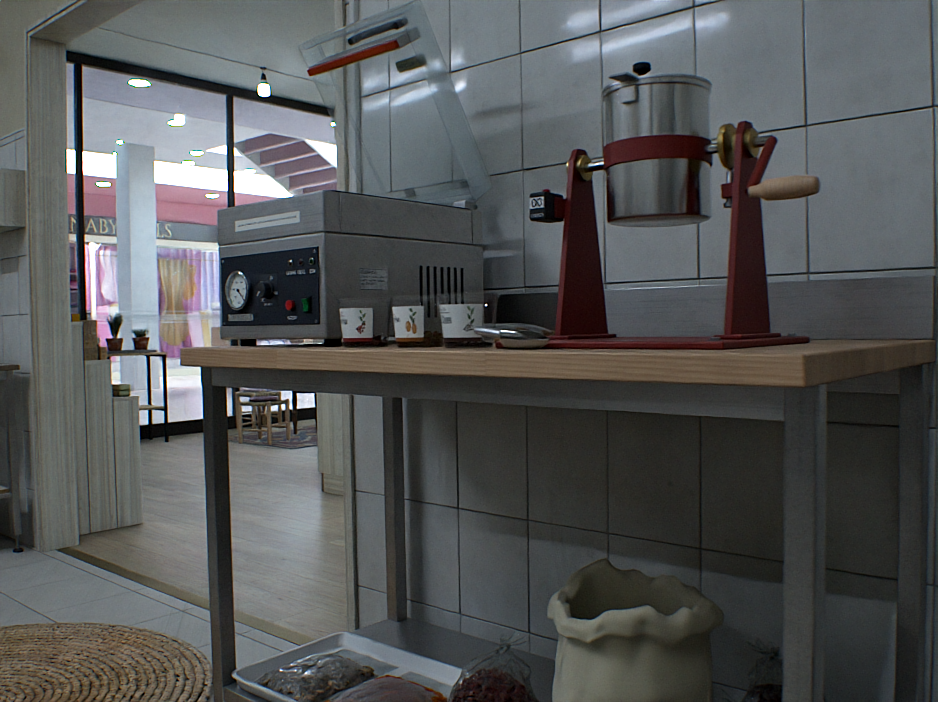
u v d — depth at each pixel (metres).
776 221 1.480
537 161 1.811
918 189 1.325
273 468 5.662
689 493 1.607
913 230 1.333
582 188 1.326
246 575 3.209
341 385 1.408
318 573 3.227
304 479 5.237
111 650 2.432
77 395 3.841
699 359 0.941
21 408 3.665
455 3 1.946
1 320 3.783
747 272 1.144
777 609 1.500
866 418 1.391
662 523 1.646
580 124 1.737
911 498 1.288
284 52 6.960
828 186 1.418
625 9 1.658
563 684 1.286
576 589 1.391
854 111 1.385
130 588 3.053
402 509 2.061
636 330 1.647
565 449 1.790
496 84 1.876
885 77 1.350
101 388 3.927
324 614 2.761
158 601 2.911
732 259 1.117
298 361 1.407
